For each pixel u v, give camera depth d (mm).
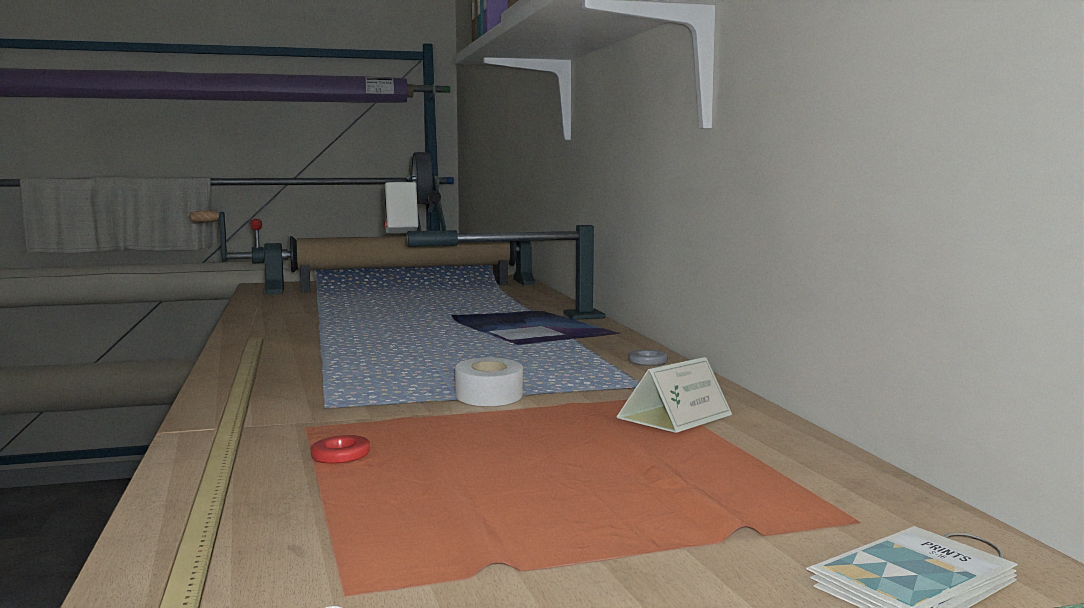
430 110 3452
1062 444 730
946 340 859
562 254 2158
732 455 956
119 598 645
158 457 952
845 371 1025
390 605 635
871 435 982
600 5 1267
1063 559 709
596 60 1851
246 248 3443
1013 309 776
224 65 3324
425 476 883
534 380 1281
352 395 1199
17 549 2821
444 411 1127
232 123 3362
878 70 945
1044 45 732
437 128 3558
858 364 1000
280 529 766
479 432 1036
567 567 695
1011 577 662
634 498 834
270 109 3389
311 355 1451
